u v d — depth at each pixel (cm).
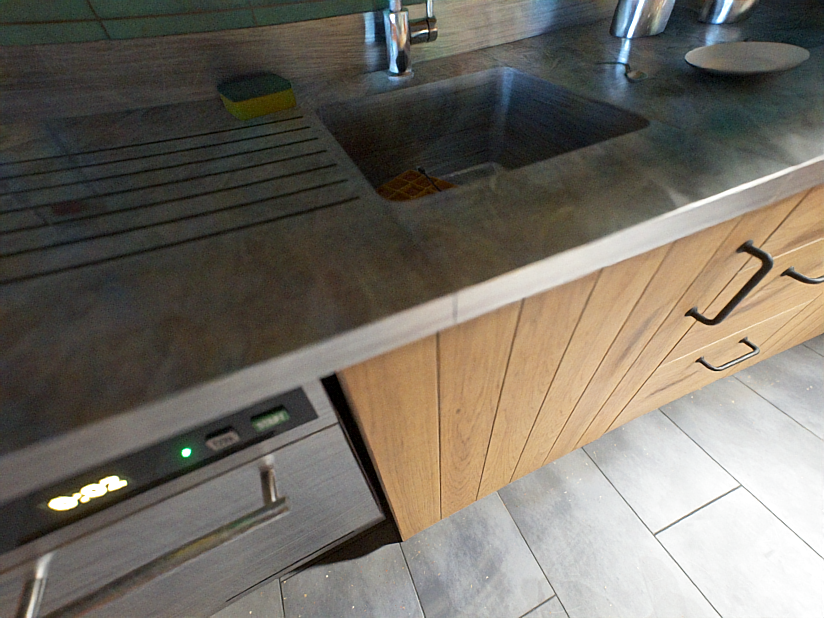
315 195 39.9
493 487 89.8
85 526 40.1
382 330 27.6
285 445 46.2
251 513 44.7
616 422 96.6
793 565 90.3
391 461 51.7
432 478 64.9
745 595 86.8
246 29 58.6
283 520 61.2
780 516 96.7
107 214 38.7
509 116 70.9
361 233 34.6
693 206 34.2
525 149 69.7
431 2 61.3
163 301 29.4
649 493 100.7
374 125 64.4
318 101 60.0
